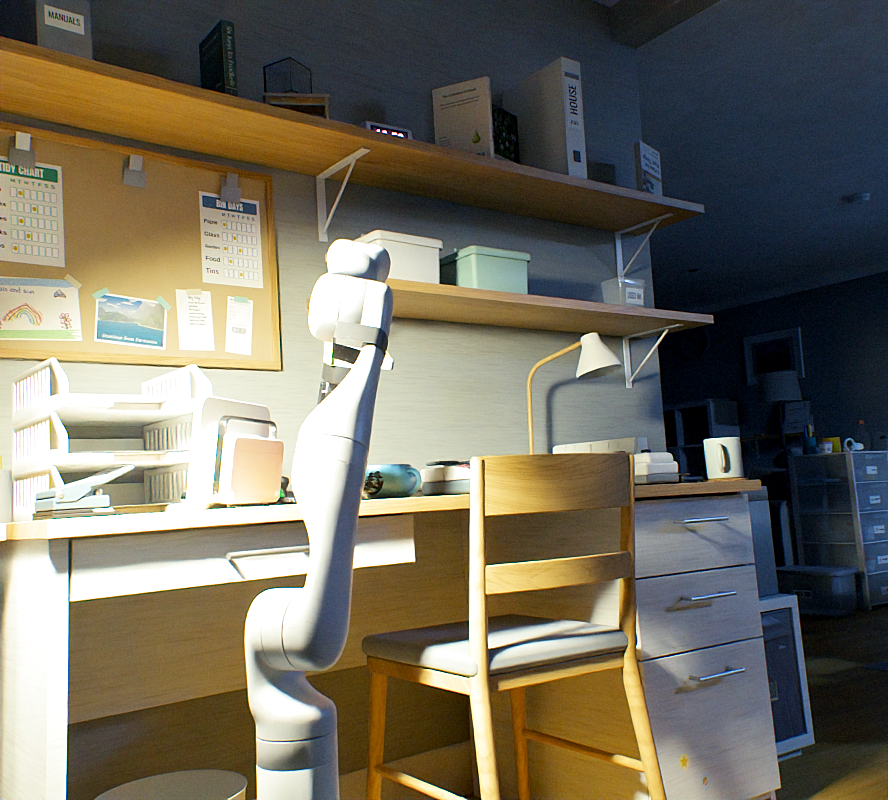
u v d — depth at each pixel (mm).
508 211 2691
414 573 2291
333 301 1196
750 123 4391
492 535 2300
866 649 4084
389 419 2364
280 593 1079
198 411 1456
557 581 1665
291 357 2215
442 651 1676
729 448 2166
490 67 2730
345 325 1196
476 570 1600
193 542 1375
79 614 1814
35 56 1687
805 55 3748
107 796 1609
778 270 7465
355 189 2387
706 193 5378
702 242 6450
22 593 1357
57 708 1243
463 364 2535
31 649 1308
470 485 1612
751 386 8254
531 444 2540
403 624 2254
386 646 1828
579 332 2815
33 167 1901
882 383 7346
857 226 6322
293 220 2265
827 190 5490
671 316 2684
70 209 1937
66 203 1933
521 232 2728
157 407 1681
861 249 6966
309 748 1033
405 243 2153
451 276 2352
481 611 1598
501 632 1846
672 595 2000
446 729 2357
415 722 2304
